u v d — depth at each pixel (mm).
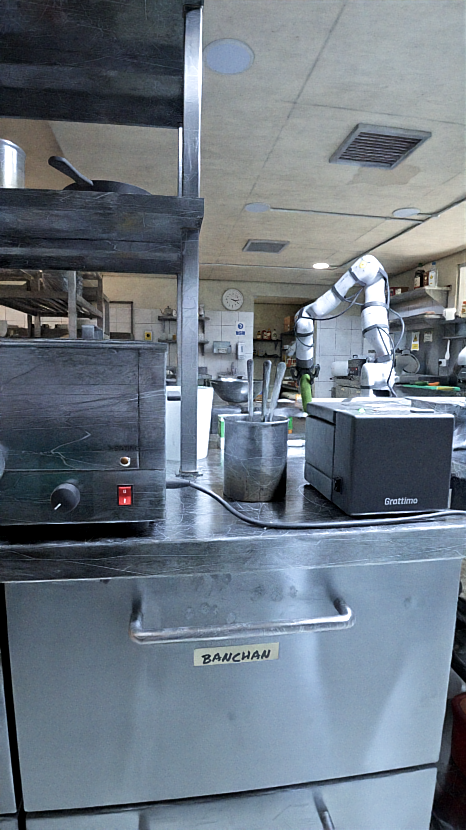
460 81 1706
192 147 722
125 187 689
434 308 4774
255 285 6245
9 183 673
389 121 2033
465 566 997
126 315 6036
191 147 722
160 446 489
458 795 792
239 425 627
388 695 581
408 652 578
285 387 9217
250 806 572
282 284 6298
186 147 721
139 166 2580
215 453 971
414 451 566
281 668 552
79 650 511
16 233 861
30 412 465
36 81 904
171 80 906
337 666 564
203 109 1974
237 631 487
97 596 507
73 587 501
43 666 507
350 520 562
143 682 528
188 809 559
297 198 3060
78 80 903
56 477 477
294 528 530
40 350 459
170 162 2525
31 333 3545
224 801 565
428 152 2323
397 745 594
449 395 3462
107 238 898
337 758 582
